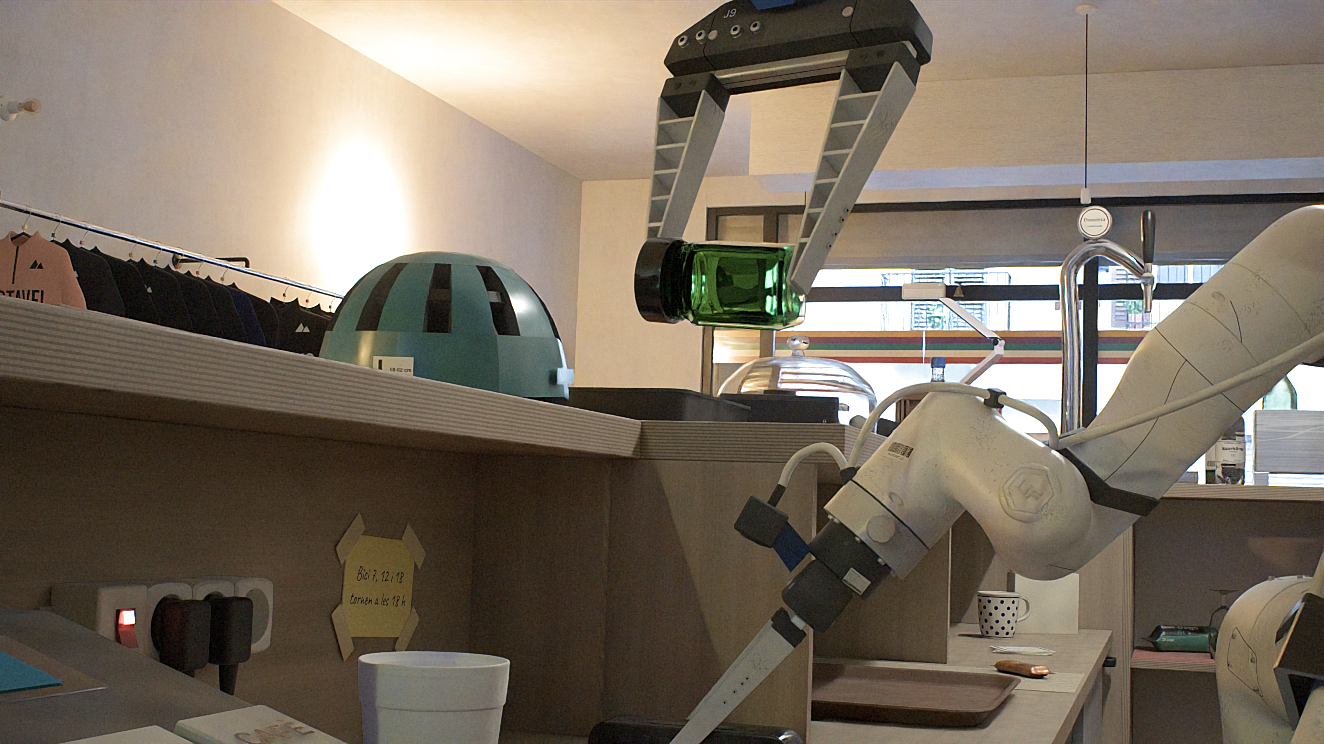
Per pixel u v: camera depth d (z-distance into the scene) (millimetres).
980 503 1044
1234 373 1031
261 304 5872
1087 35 6916
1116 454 1125
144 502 1092
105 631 990
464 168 8718
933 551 2473
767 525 1048
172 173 6163
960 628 3240
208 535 1165
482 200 8949
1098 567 3347
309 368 973
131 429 1077
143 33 5978
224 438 1185
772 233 10038
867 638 2492
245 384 906
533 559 1586
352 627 1369
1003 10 6621
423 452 1501
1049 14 6648
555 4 6761
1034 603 3154
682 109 809
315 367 980
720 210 10164
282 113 6928
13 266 4864
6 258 4882
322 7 6905
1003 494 1031
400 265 1391
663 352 10159
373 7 6883
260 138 6761
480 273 1404
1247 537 3574
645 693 1559
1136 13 6587
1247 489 3261
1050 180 7854
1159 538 3634
